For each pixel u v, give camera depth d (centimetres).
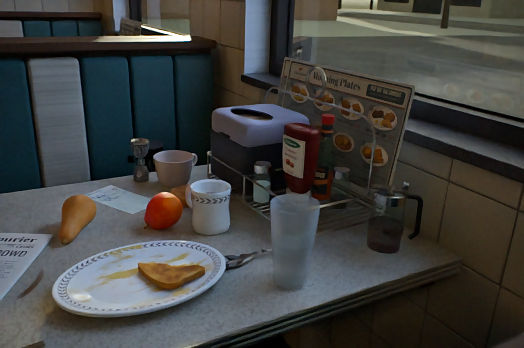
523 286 89.2
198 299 80.5
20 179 156.6
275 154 111.8
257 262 92.2
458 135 102.9
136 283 82.1
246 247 97.4
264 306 79.4
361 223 102.1
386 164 103.4
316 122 121.6
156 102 172.1
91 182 126.2
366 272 90.4
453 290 103.3
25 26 296.1
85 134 163.5
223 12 176.1
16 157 154.3
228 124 111.6
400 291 90.1
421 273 91.6
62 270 87.1
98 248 94.8
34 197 116.0
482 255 95.8
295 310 78.7
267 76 164.7
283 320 77.3
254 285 85.0
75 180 165.2
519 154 91.8
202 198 98.7
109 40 161.6
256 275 88.0
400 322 118.9
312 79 122.7
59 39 159.5
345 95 113.3
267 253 95.5
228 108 119.4
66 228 95.3
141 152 124.3
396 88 101.2
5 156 152.7
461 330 103.0
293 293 83.2
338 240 101.7
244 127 106.9
